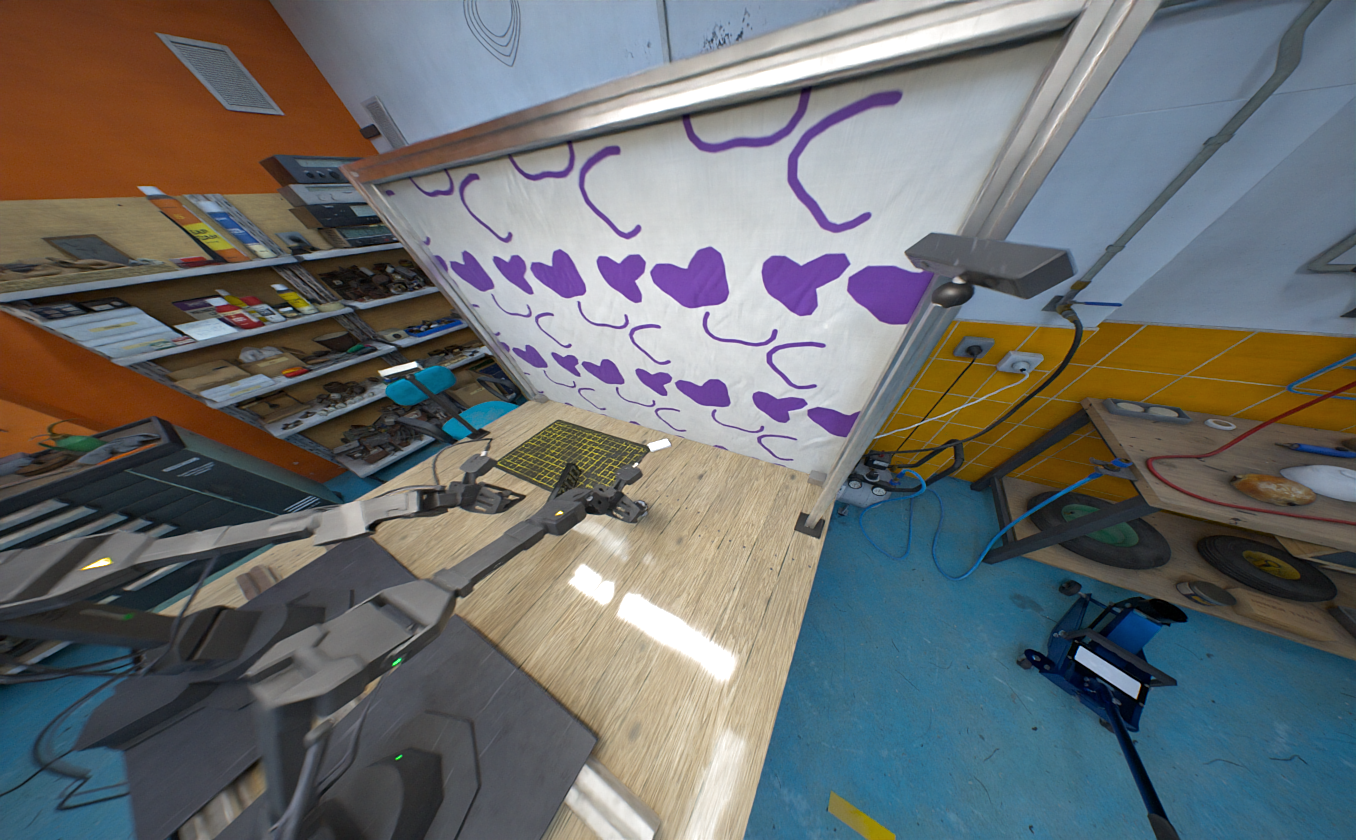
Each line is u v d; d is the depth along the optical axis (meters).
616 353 0.812
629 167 0.438
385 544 0.768
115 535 0.366
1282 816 0.779
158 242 1.334
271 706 0.246
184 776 0.433
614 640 0.562
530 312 0.842
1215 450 0.842
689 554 0.686
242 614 0.523
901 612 1.209
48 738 0.407
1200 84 0.618
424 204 0.691
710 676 0.509
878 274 0.404
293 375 1.558
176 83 1.266
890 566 1.356
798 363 0.574
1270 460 0.825
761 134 0.348
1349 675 0.974
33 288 1.017
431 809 0.378
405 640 0.302
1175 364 0.950
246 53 1.366
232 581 0.717
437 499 0.526
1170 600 1.037
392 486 0.937
